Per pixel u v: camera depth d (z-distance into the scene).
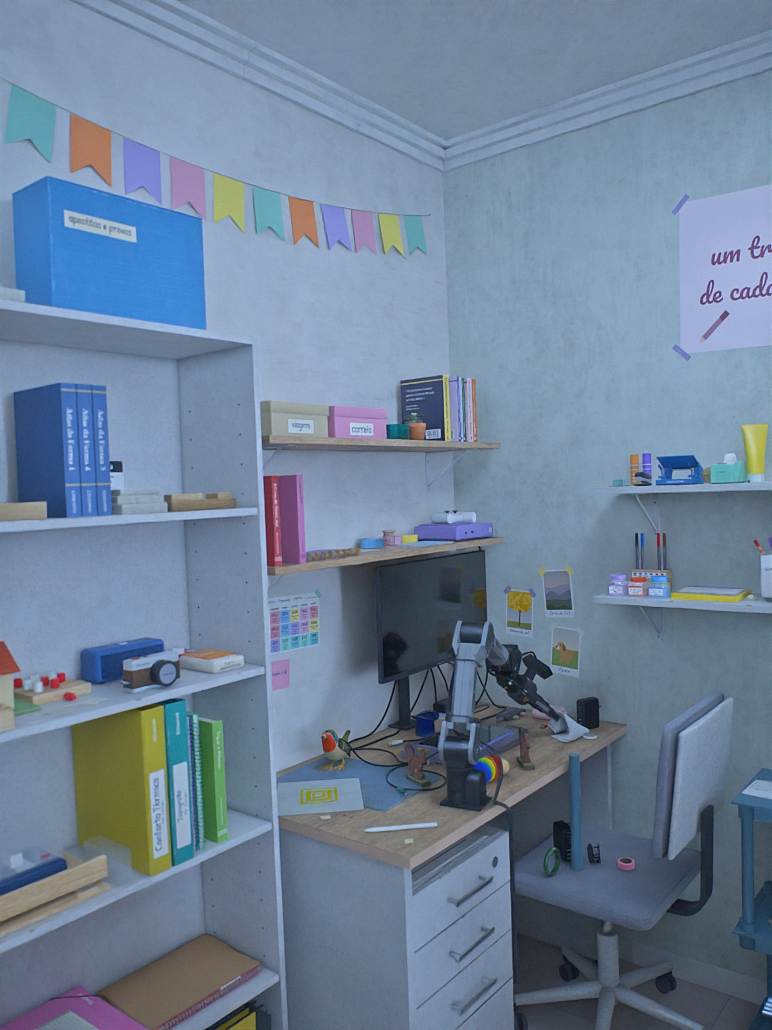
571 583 2.568
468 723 1.913
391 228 2.562
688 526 2.333
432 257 2.743
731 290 2.227
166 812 1.572
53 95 1.697
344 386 2.396
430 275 2.733
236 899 1.874
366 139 2.483
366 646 2.461
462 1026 1.862
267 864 1.801
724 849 2.310
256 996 1.848
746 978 2.280
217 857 1.909
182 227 1.699
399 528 2.590
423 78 2.278
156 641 1.758
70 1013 1.592
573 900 2.006
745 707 2.258
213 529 1.859
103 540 1.760
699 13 1.991
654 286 2.360
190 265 1.714
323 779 2.087
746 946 1.981
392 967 1.716
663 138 2.321
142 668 1.582
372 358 2.496
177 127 1.942
